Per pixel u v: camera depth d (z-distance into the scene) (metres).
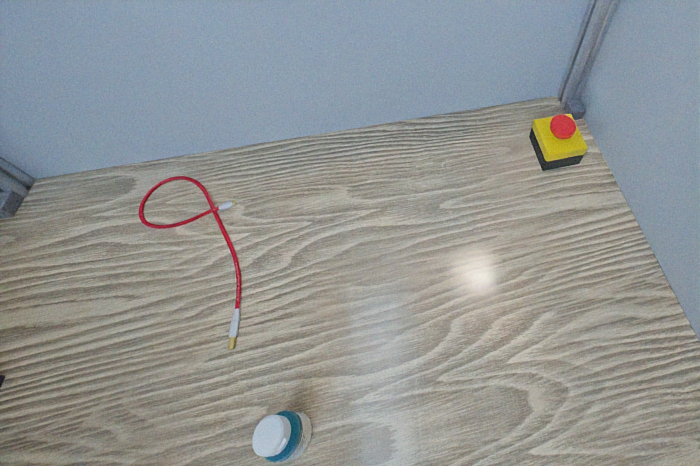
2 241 0.562
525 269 0.554
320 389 0.459
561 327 0.508
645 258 0.569
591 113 0.703
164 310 0.509
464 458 0.423
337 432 0.435
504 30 0.611
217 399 0.451
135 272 0.539
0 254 0.550
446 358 0.483
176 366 0.470
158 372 0.466
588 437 0.437
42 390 0.452
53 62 0.484
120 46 0.488
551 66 0.702
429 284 0.538
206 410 0.444
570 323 0.511
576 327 0.508
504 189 0.636
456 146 0.688
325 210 0.605
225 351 0.482
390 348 0.488
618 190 0.640
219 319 0.504
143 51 0.500
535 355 0.487
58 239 0.565
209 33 0.502
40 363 0.469
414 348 0.489
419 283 0.539
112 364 0.470
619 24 0.584
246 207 0.604
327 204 0.611
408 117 0.720
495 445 0.431
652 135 0.541
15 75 0.486
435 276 0.545
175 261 0.550
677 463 0.425
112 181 0.628
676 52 0.475
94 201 0.605
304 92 0.615
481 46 0.626
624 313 0.521
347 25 0.540
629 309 0.524
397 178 0.644
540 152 0.656
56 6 0.435
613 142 0.643
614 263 0.563
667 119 0.507
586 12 0.615
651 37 0.517
